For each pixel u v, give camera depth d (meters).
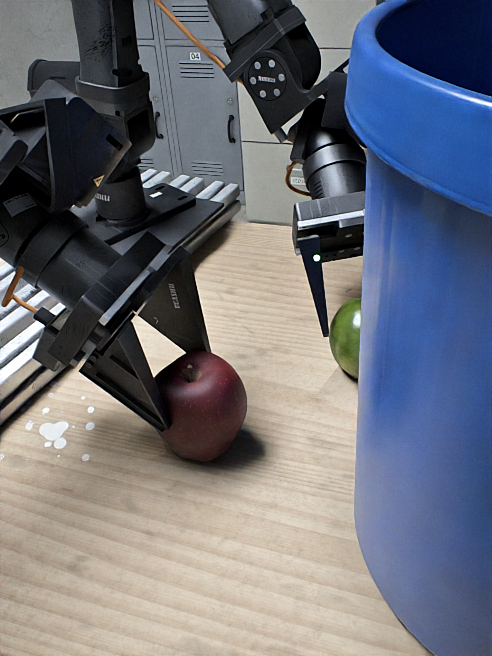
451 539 0.288
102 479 0.491
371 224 0.268
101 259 0.418
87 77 0.614
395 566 0.352
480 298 0.205
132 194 0.706
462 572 0.294
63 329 0.407
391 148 0.204
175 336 0.503
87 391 0.576
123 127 0.631
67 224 0.414
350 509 0.456
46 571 0.429
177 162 2.456
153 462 0.502
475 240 0.196
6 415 0.547
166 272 0.435
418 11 0.301
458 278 0.210
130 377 0.426
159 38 2.166
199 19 2.078
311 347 0.609
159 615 0.399
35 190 0.422
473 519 0.267
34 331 0.590
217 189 0.830
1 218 0.402
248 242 0.785
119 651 0.382
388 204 0.239
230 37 0.522
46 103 0.369
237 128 2.288
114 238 0.705
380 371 0.292
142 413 0.447
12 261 0.417
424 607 0.342
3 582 0.424
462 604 0.309
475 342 0.216
